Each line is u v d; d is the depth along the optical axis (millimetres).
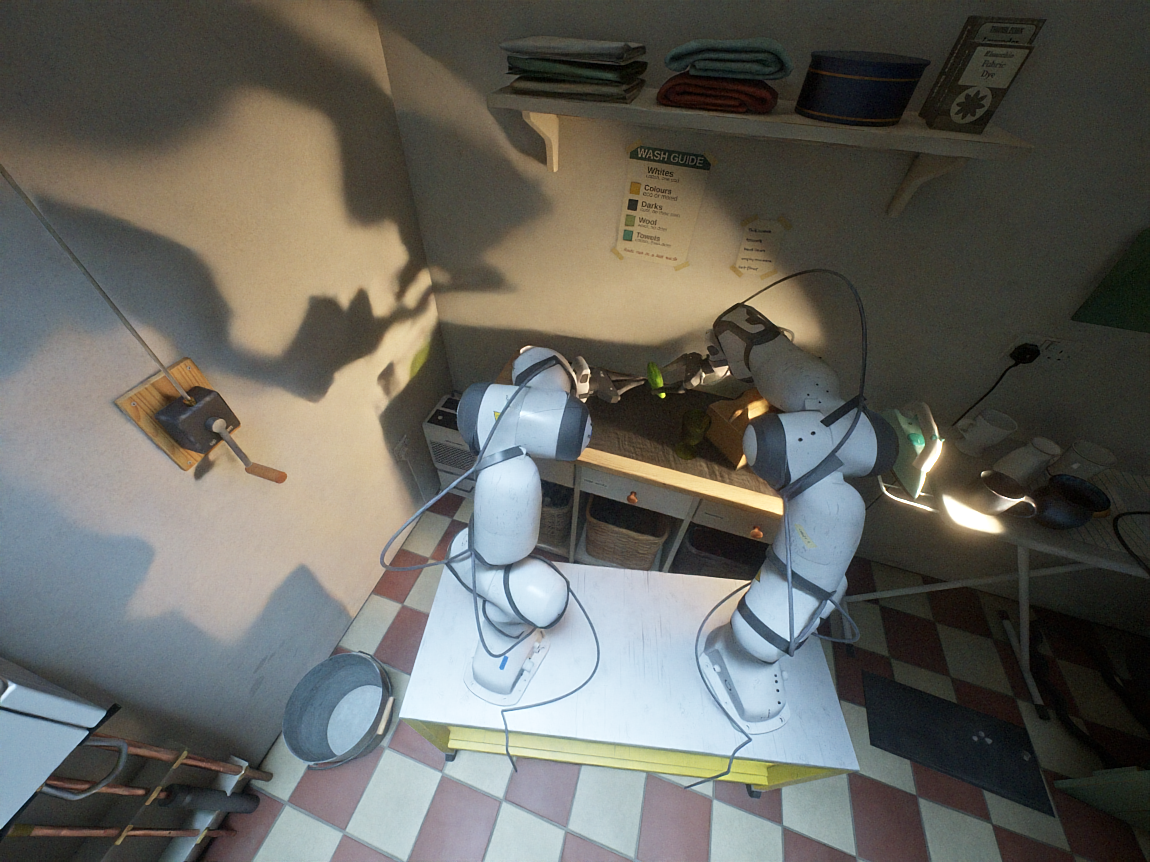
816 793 1333
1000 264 1036
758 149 1032
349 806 1280
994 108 729
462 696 959
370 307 1330
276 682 1329
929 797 1335
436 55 1107
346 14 1011
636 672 1003
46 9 580
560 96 878
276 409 1089
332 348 1221
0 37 550
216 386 927
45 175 616
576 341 1589
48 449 690
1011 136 754
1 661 600
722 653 957
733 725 930
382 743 1388
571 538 1693
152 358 741
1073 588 1649
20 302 623
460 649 1026
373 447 1515
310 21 932
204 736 1118
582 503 1622
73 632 783
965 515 1040
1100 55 781
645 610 1104
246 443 1030
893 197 1013
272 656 1285
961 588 1818
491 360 1794
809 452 635
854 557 1904
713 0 886
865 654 1622
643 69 931
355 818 1262
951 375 1249
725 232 1179
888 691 1533
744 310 971
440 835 1242
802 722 944
